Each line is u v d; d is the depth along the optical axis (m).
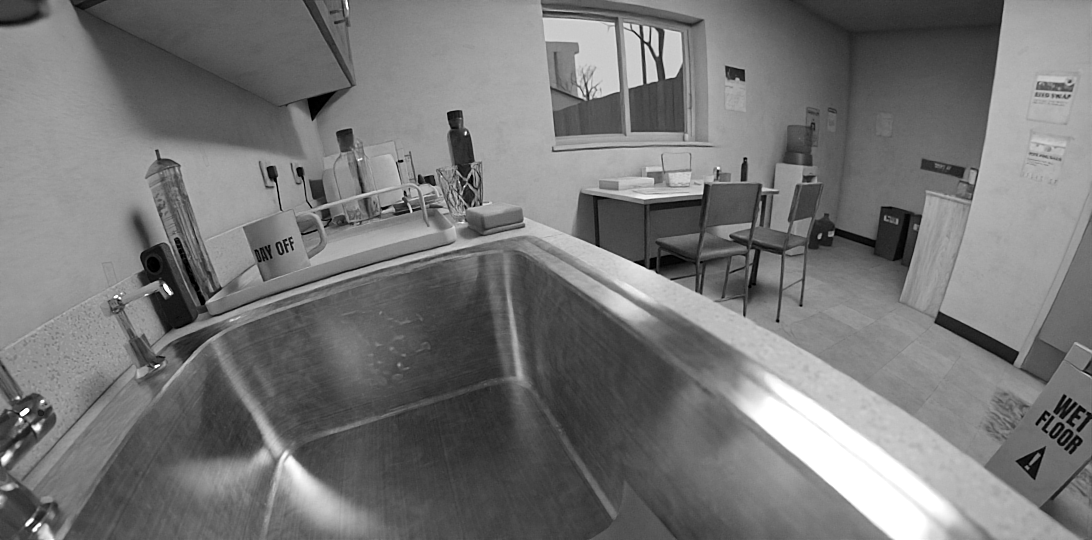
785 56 2.326
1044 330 1.032
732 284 2.531
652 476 0.220
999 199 1.119
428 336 0.416
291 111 1.118
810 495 0.108
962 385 1.240
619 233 2.657
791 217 1.659
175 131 0.396
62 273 0.189
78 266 0.212
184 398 0.236
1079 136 0.601
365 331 0.383
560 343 0.328
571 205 2.407
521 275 0.391
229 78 0.567
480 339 0.443
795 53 2.337
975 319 1.476
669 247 1.879
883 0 1.507
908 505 0.085
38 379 0.146
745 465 0.140
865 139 2.882
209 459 0.246
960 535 0.068
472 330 0.434
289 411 0.380
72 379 0.185
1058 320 0.943
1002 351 1.321
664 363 0.184
